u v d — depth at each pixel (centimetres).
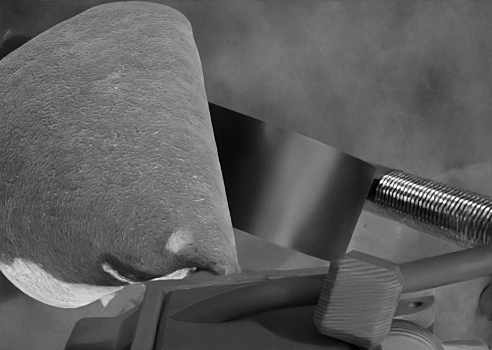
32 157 29.6
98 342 16.8
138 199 26.0
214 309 12.2
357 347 11.4
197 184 26.3
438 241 44.3
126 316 18.1
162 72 31.2
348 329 10.8
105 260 26.6
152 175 26.5
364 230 42.6
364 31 41.0
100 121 29.0
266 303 11.8
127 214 25.9
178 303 13.1
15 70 32.6
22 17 35.2
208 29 38.2
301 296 11.6
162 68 31.4
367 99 41.6
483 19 43.4
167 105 29.5
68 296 30.4
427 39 42.3
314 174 33.4
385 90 41.9
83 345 16.7
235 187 33.5
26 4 35.2
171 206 25.4
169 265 24.7
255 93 39.5
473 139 44.2
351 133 41.5
